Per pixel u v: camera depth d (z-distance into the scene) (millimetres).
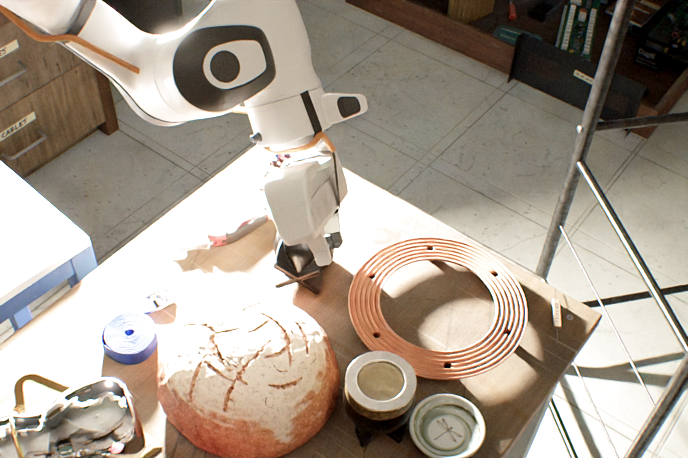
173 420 1013
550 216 2496
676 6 3081
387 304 1190
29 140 2405
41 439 922
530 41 2817
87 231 2399
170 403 1006
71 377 1087
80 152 2629
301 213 863
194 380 995
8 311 1171
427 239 1251
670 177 2634
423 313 1181
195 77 818
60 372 1092
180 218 1292
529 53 2850
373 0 3168
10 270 1174
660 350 2169
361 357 1006
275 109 890
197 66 815
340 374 1107
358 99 945
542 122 2799
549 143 2726
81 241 1216
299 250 1157
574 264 2368
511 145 2712
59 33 847
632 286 2318
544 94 2908
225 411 977
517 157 2673
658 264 2377
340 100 929
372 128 2747
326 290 1204
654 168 2660
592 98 1484
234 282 1209
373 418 971
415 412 1045
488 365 1101
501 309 1164
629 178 2623
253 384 985
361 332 1132
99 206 2469
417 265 1241
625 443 1979
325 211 927
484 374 1113
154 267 1223
